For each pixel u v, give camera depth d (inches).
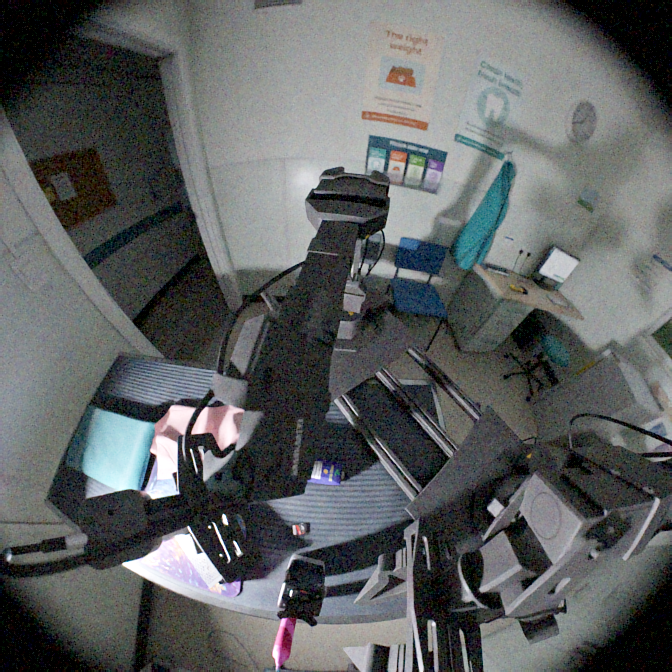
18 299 7.36
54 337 12.24
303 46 16.88
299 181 42.24
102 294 18.94
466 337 60.69
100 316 19.28
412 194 43.04
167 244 75.03
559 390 40.74
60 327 13.03
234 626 15.31
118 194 41.45
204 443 6.80
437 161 34.31
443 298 70.69
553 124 18.47
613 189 21.57
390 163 36.55
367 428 16.46
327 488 13.87
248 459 3.81
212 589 7.28
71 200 25.53
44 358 10.89
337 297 5.68
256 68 19.86
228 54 16.25
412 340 23.20
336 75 22.11
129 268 56.15
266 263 62.79
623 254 25.67
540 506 2.24
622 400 19.65
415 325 73.36
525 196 35.74
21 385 7.80
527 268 53.96
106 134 26.29
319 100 26.63
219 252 52.59
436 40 13.25
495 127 24.83
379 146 34.29
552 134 20.43
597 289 37.17
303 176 41.20
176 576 7.22
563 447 37.50
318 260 6.39
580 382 33.60
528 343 63.66
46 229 8.78
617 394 21.35
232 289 64.64
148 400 16.86
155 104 36.47
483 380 57.95
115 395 16.37
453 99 22.75
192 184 35.36
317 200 7.54
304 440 4.49
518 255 50.94
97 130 22.72
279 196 45.34
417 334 70.24
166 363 20.25
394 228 51.49
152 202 58.61
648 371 19.58
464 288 62.10
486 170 33.83
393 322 25.06
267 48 16.58
